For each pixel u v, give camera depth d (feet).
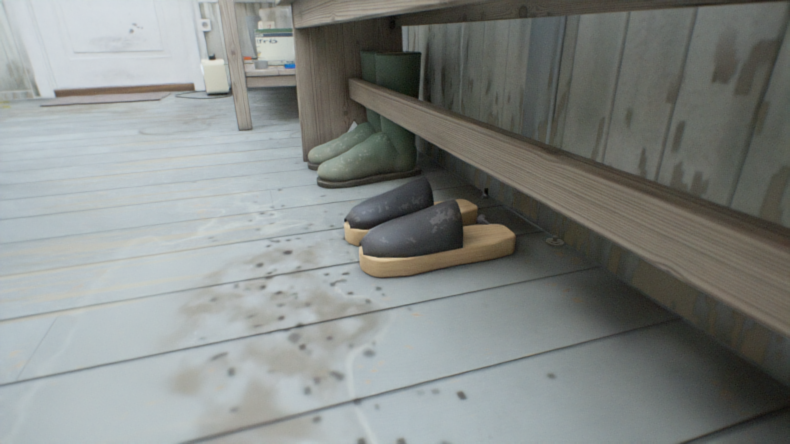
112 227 2.861
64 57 9.400
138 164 4.287
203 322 1.887
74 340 1.790
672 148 1.802
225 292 2.106
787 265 0.814
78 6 9.161
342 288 2.119
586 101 2.224
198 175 3.906
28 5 8.827
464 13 2.772
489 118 3.149
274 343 1.749
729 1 1.280
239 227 2.822
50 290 2.152
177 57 10.029
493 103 3.073
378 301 2.010
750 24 1.465
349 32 3.924
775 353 1.521
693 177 1.733
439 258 2.234
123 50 9.684
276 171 3.975
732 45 1.528
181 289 2.138
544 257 2.370
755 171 1.513
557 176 1.407
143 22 9.601
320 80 4.004
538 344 1.713
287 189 3.503
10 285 2.204
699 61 1.646
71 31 9.282
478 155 1.888
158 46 9.852
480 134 1.846
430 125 2.351
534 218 2.770
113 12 9.376
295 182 3.666
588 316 1.874
